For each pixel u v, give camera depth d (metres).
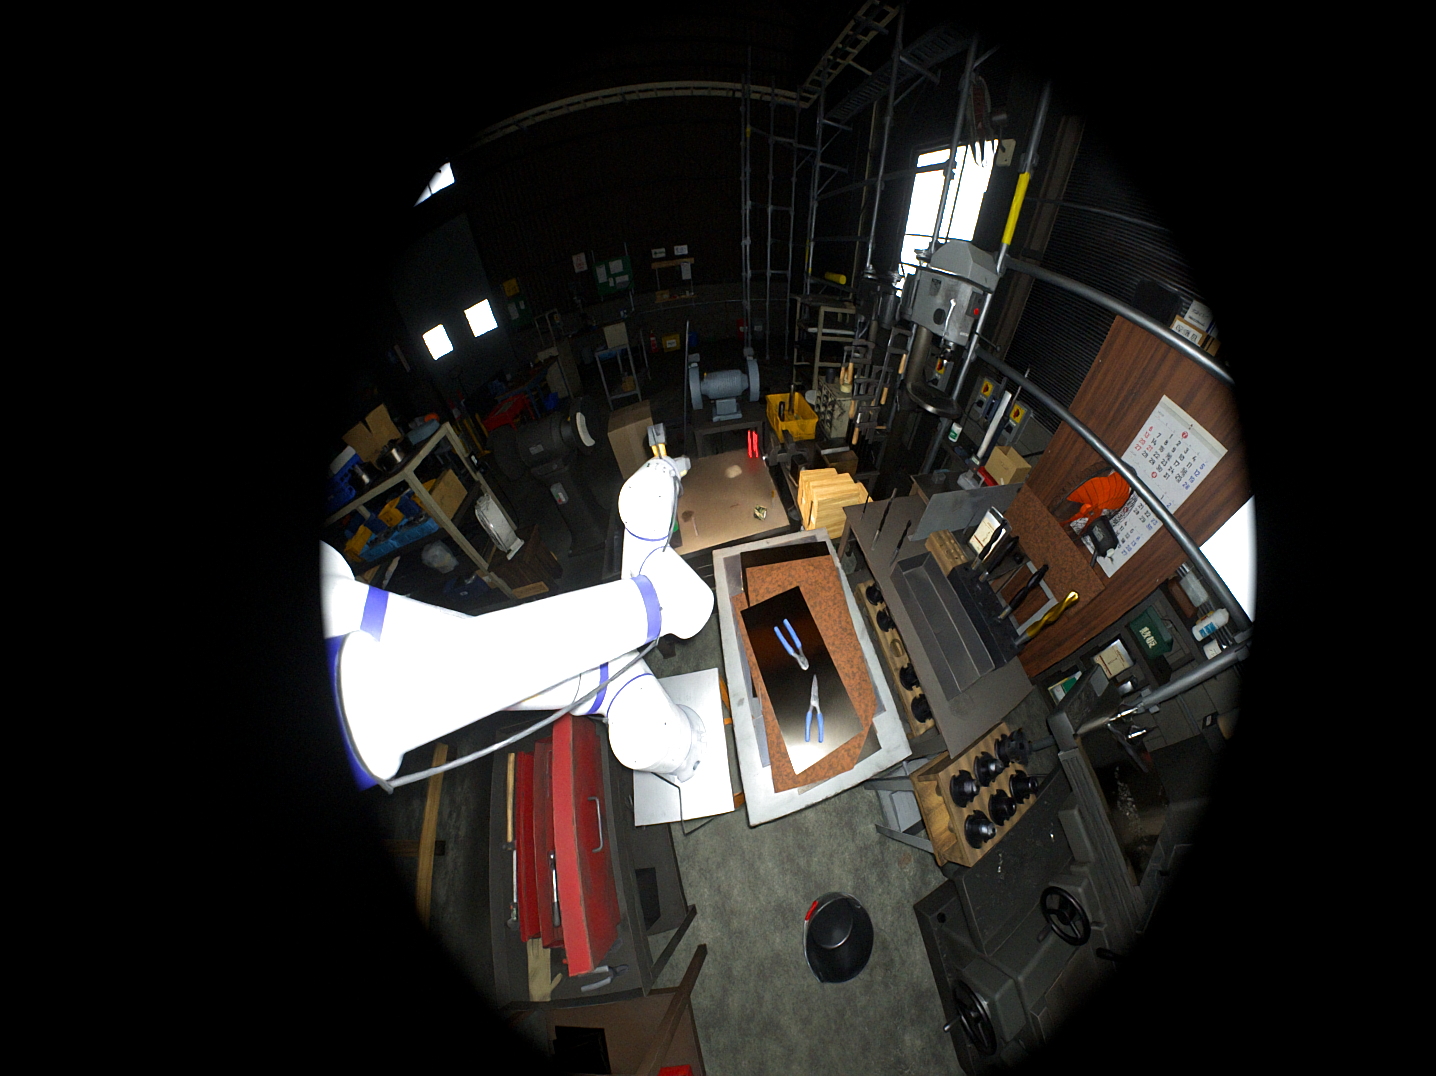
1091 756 0.500
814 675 0.746
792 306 5.754
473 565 1.296
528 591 1.631
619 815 0.697
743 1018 0.646
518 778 0.626
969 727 0.636
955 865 0.923
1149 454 0.645
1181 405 0.466
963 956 0.601
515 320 3.716
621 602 0.337
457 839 0.746
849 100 1.337
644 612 0.366
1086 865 0.431
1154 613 0.818
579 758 0.566
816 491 1.144
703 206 3.907
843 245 3.574
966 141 1.267
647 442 2.542
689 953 0.794
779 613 0.859
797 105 1.948
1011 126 0.739
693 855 1.065
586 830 0.486
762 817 0.571
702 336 5.784
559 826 0.424
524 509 2.351
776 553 1.022
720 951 0.819
